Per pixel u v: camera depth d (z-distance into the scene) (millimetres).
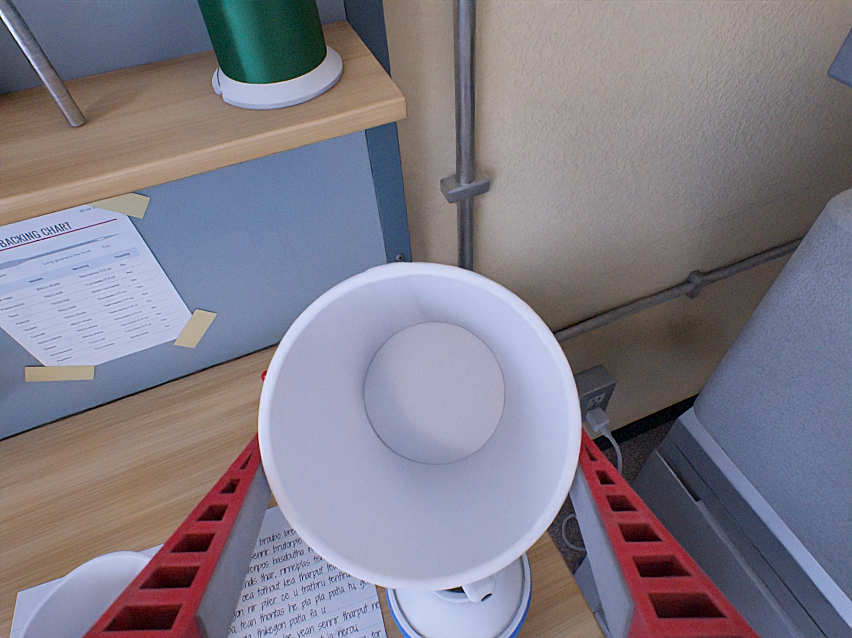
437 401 215
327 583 368
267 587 369
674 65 511
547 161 536
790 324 335
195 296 428
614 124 536
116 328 419
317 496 143
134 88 279
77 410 467
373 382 217
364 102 258
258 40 239
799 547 414
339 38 305
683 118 570
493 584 182
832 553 368
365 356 206
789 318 335
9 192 225
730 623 92
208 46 304
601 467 128
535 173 542
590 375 928
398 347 217
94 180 230
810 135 686
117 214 353
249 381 480
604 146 553
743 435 410
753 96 589
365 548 136
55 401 450
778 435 377
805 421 350
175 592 100
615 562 104
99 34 281
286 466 136
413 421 215
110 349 432
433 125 453
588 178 579
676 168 627
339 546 131
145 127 254
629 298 811
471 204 510
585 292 748
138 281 396
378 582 126
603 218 641
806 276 314
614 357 947
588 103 503
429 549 141
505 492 156
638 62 492
